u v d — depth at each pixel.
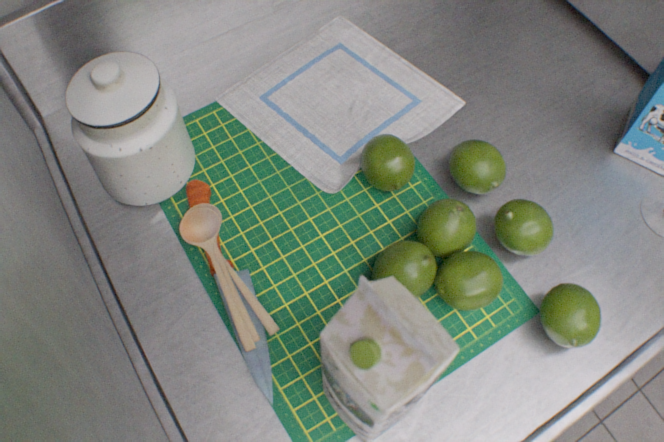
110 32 0.696
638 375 1.424
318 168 0.690
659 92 0.596
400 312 0.361
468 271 0.564
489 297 0.566
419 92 0.749
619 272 0.627
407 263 0.561
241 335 0.567
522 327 0.599
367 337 0.351
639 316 0.602
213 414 0.559
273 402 0.562
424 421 0.555
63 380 0.323
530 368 0.578
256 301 0.589
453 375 0.576
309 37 0.798
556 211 0.665
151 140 0.582
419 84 0.756
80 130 0.582
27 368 0.274
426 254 0.572
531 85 0.758
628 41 0.753
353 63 0.773
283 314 0.606
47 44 0.655
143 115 0.559
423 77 0.762
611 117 0.734
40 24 0.628
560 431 0.536
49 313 0.370
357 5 0.832
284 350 0.587
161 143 0.594
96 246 0.647
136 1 0.681
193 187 0.662
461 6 0.832
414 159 0.645
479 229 0.655
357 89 0.748
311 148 0.704
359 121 0.723
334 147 0.704
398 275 0.562
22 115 0.705
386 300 0.362
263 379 0.564
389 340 0.344
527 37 0.803
